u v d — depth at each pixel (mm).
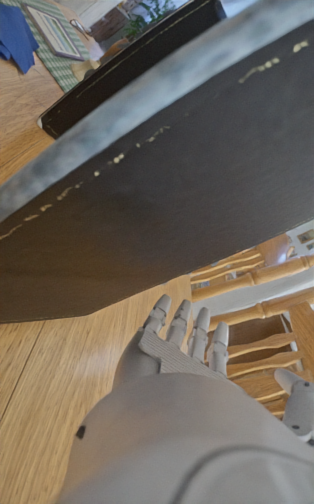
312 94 83
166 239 170
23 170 85
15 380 234
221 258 279
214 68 64
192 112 76
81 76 696
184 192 119
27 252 125
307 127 101
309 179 152
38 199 91
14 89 429
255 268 5294
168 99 69
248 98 77
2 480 181
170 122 77
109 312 401
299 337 683
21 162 372
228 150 100
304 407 131
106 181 94
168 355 147
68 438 251
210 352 226
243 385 661
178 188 114
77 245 136
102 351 351
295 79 75
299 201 184
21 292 178
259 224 205
